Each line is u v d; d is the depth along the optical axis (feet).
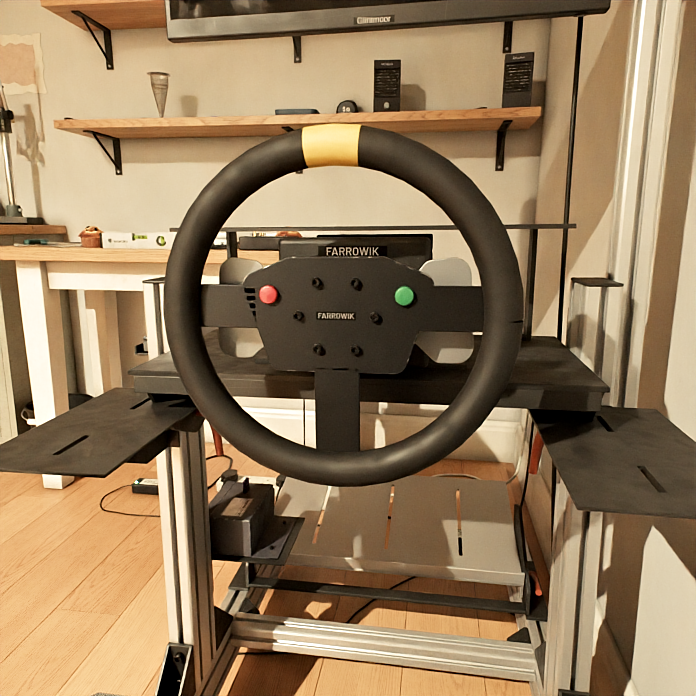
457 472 6.268
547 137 5.516
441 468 6.369
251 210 6.497
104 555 4.697
